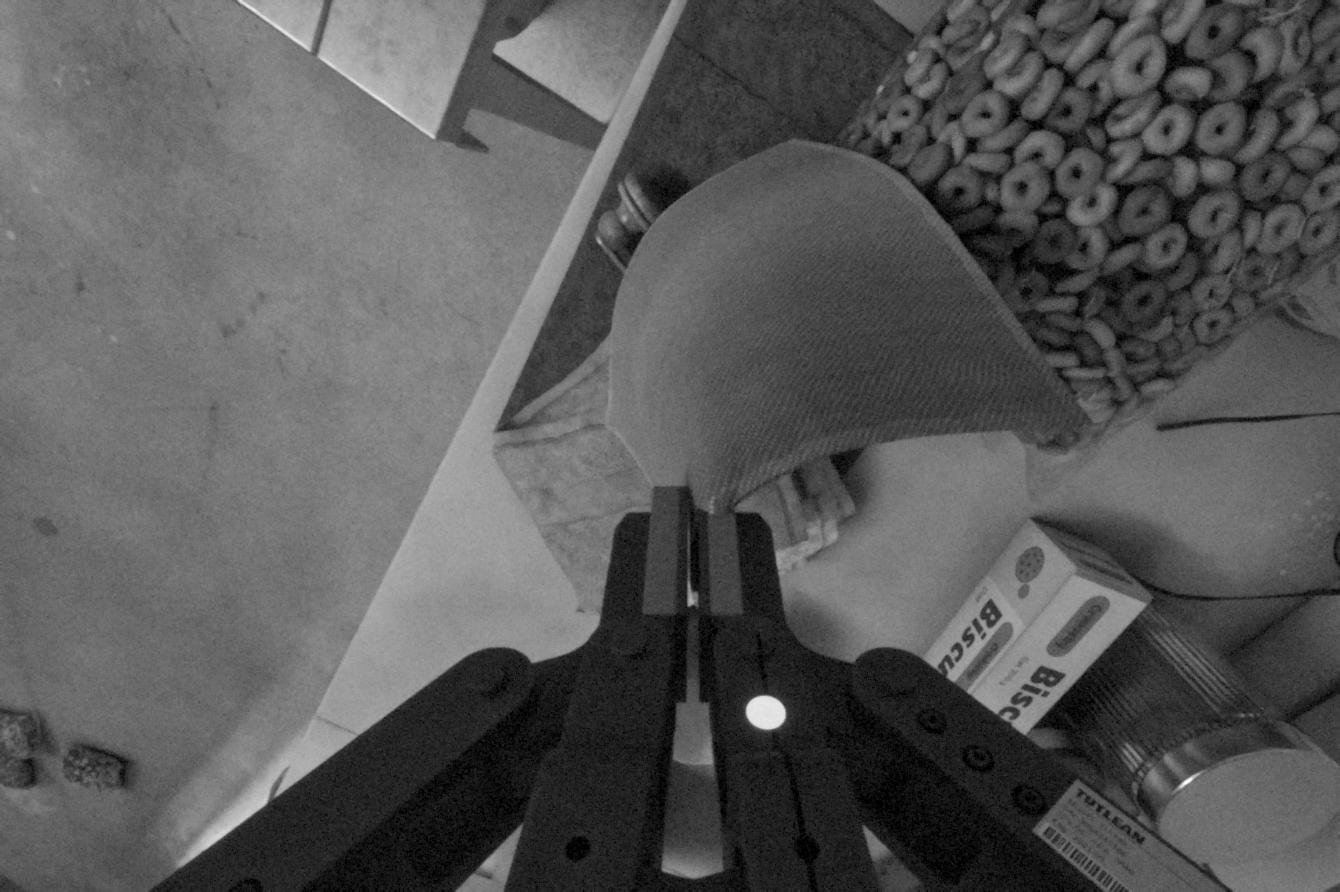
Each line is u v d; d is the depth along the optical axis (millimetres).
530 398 409
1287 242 207
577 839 62
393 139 1108
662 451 167
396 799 69
